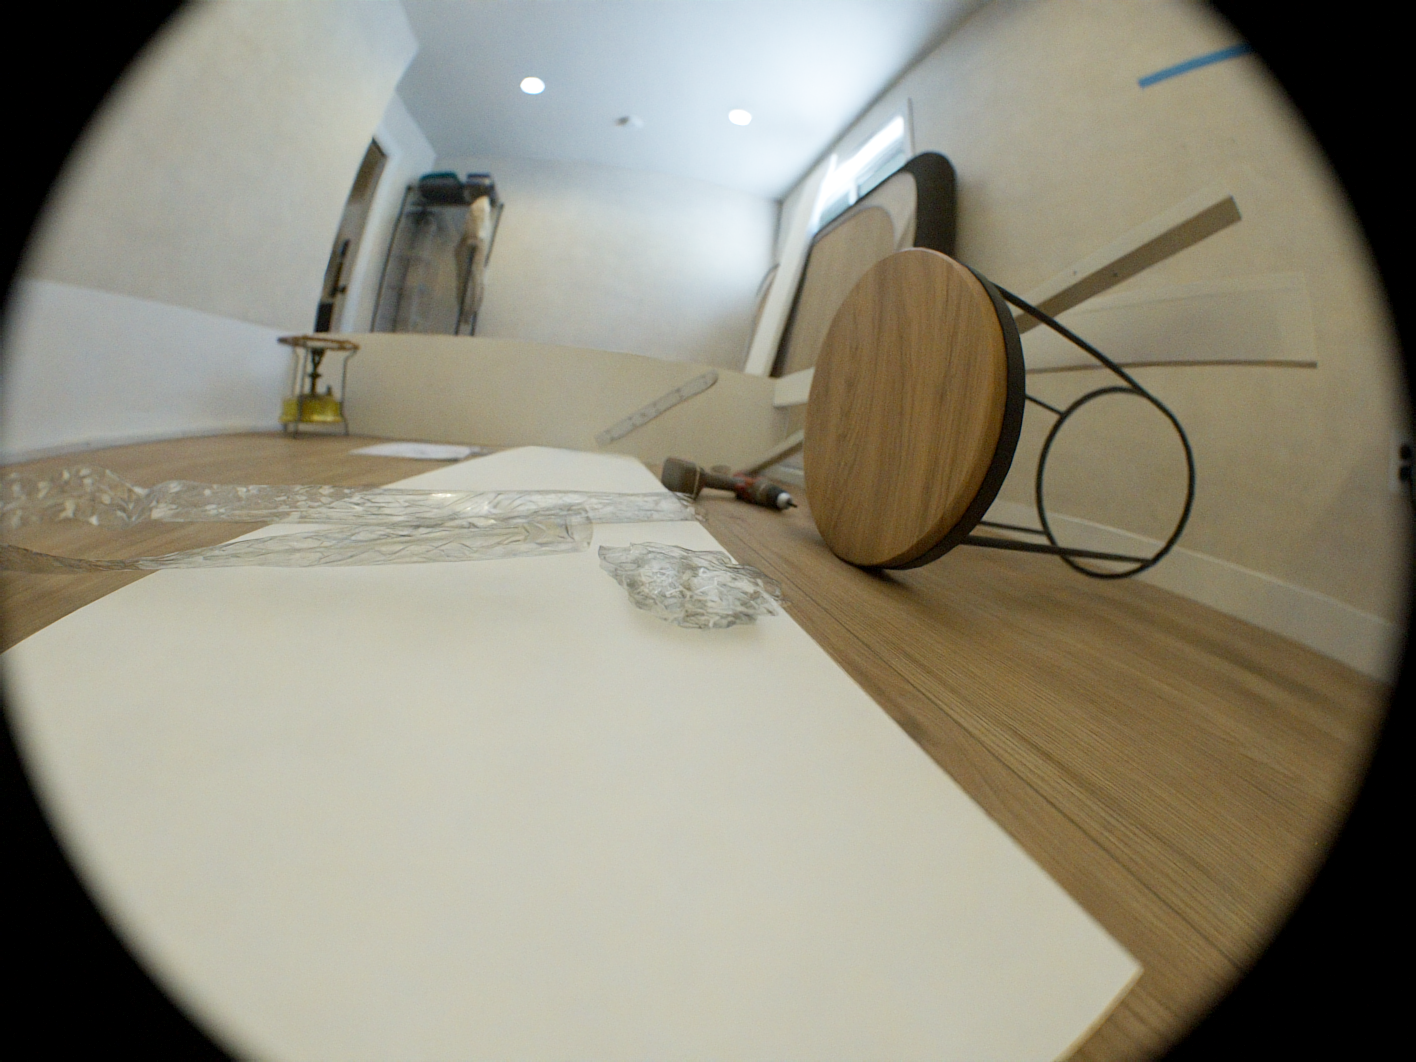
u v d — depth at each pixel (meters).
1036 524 0.956
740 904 0.068
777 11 1.093
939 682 0.220
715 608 0.212
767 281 2.810
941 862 0.076
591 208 2.831
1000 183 0.979
